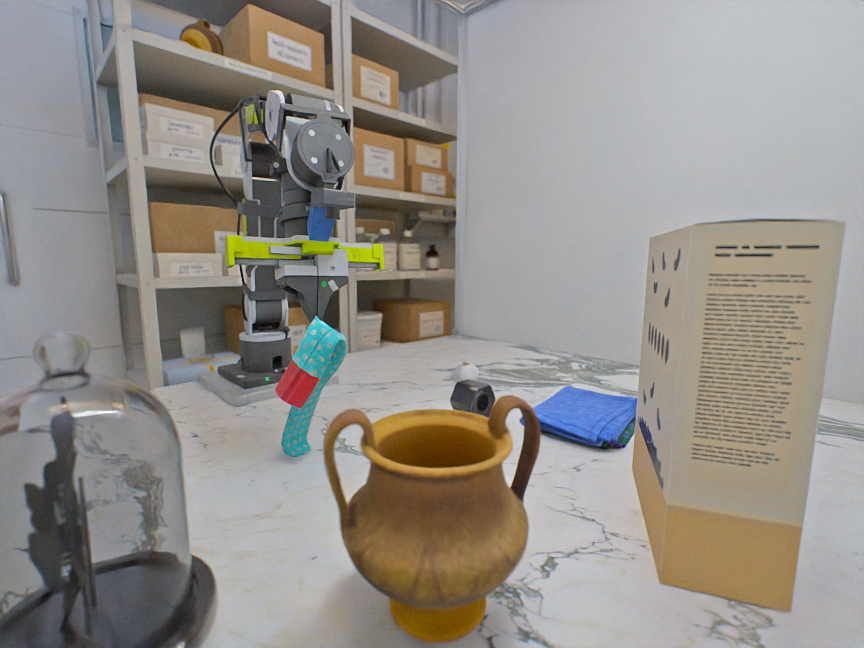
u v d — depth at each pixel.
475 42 1.236
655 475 0.363
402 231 2.466
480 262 1.303
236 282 1.421
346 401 0.737
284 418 0.659
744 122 0.811
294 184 0.489
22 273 1.435
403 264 1.994
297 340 1.749
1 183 1.379
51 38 1.424
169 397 0.755
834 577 0.333
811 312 0.272
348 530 0.269
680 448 0.308
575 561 0.350
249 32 1.398
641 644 0.275
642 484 0.424
